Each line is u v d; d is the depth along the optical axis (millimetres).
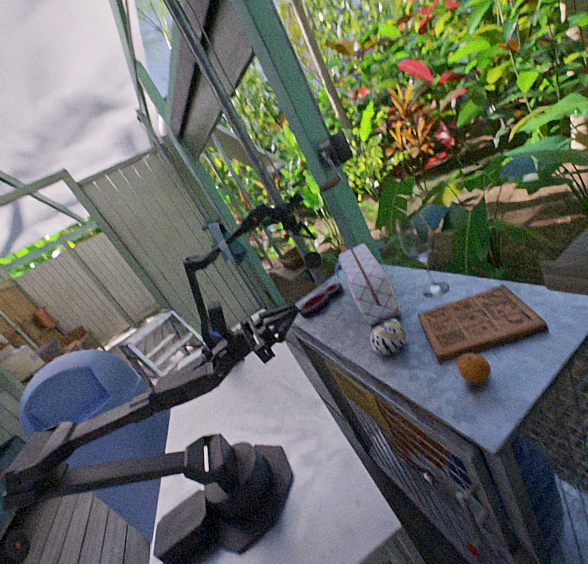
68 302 5222
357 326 829
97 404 1350
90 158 3634
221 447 610
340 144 981
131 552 1574
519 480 475
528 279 2129
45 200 3808
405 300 828
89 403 1371
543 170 2117
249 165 5120
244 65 1178
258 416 846
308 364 2244
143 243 2780
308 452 669
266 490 615
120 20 2114
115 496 1379
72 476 523
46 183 2409
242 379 1047
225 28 1161
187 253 2958
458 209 2265
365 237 1235
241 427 841
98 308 5426
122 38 2332
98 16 2126
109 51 2444
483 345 566
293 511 572
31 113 2510
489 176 2538
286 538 537
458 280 792
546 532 743
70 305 5239
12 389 2466
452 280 805
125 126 3490
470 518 500
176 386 537
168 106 2319
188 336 2414
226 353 549
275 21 976
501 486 489
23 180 3386
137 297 5681
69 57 2260
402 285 902
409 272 948
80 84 2536
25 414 1258
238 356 567
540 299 609
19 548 1888
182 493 737
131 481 541
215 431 878
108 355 1480
